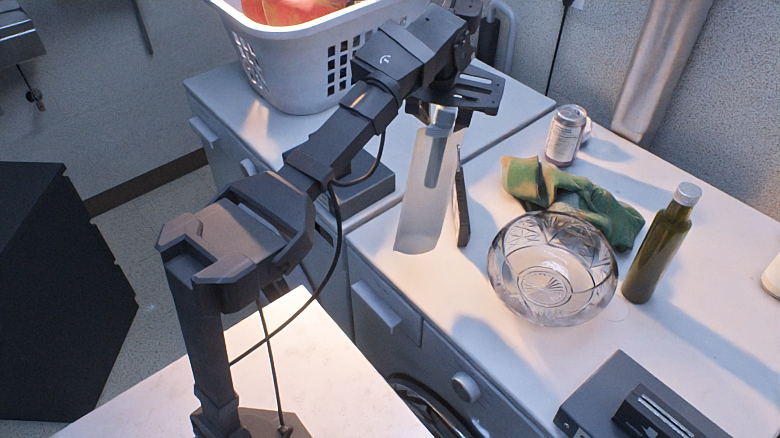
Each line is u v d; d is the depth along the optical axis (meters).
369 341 1.207
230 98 1.339
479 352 0.847
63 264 1.567
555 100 1.432
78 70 1.981
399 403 0.817
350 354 0.876
